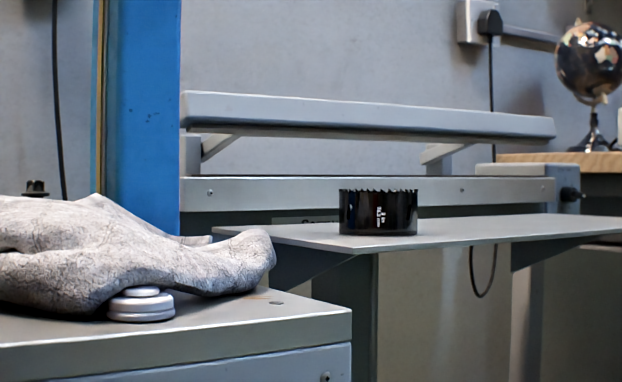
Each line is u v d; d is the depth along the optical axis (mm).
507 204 1086
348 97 1270
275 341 420
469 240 654
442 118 976
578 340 1635
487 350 1469
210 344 397
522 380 1388
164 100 651
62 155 954
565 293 1602
